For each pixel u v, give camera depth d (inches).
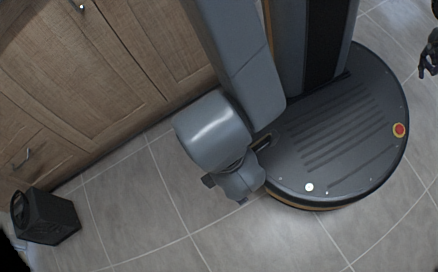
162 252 31.37
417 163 30.04
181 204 35.08
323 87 28.63
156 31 27.23
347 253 26.51
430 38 18.22
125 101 32.47
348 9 19.12
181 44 30.74
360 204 29.80
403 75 38.11
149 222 34.21
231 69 9.41
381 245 25.53
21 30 16.38
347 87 28.28
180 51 31.52
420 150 30.88
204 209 34.16
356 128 25.56
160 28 27.23
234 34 8.72
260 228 31.34
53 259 31.00
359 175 22.93
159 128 42.46
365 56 29.90
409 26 43.25
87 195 38.05
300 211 31.47
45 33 18.71
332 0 17.64
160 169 38.59
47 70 21.65
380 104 26.23
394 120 24.82
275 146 26.60
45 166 31.26
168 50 30.32
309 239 29.04
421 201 26.76
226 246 30.74
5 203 29.57
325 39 21.55
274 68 10.52
